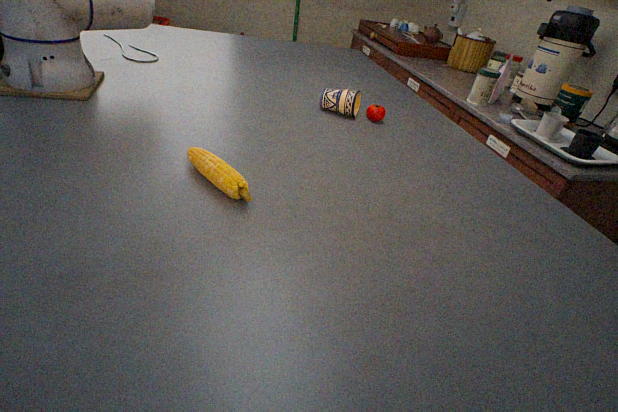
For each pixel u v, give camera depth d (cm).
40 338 39.5
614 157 104.0
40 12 80.2
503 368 46.0
